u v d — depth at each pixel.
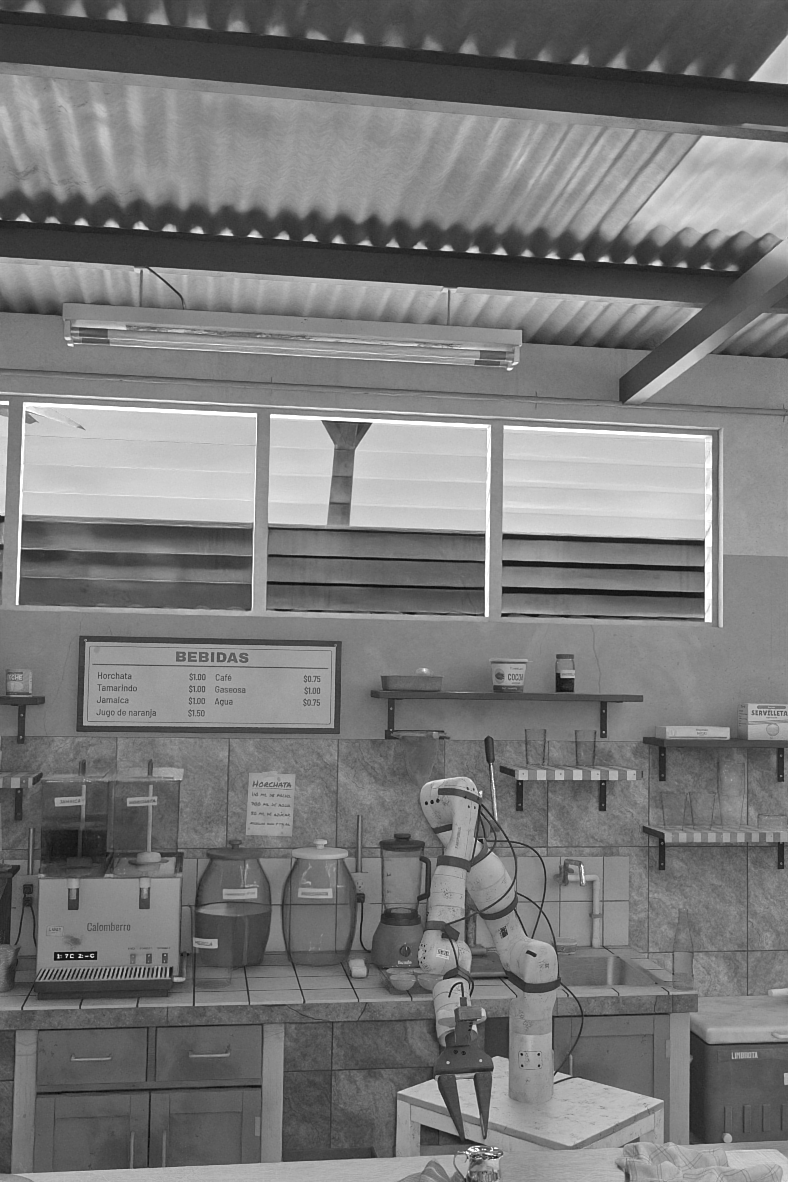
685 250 3.474
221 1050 3.425
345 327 3.382
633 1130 2.590
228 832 4.057
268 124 2.811
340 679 4.121
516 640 4.243
